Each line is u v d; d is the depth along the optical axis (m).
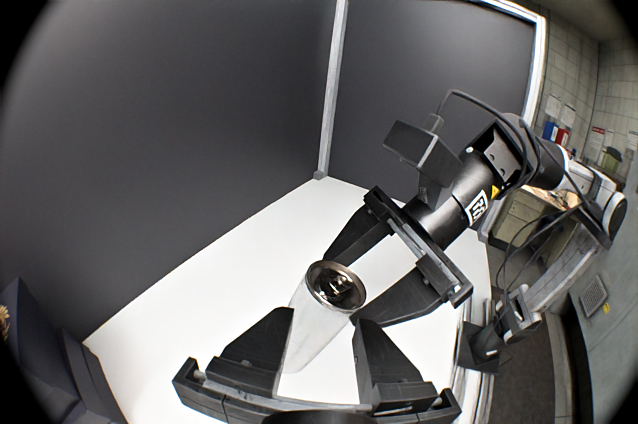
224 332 0.388
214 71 0.409
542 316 1.102
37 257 0.115
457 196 0.159
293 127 0.791
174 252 0.487
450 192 0.157
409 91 0.752
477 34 0.498
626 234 0.402
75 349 0.135
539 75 0.412
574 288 0.875
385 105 0.828
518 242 1.712
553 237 1.658
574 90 1.033
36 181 0.107
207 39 0.343
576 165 0.131
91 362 0.160
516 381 0.709
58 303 0.156
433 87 0.697
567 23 0.639
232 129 0.544
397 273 0.607
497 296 1.352
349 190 1.018
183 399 0.062
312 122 0.892
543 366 0.719
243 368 0.081
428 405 0.075
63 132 0.144
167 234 0.453
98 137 0.222
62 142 0.148
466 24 0.499
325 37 0.710
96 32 0.115
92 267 0.256
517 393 0.633
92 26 0.099
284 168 0.840
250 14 0.396
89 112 0.185
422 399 0.074
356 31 0.721
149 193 0.377
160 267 0.449
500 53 0.487
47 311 0.119
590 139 1.071
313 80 0.776
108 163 0.261
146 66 0.254
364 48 0.747
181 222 0.488
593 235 0.148
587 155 1.151
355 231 0.219
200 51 0.347
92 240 0.254
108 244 0.295
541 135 1.553
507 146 0.143
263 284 0.523
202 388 0.064
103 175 0.257
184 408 0.218
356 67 0.805
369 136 0.926
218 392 0.065
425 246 0.167
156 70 0.279
